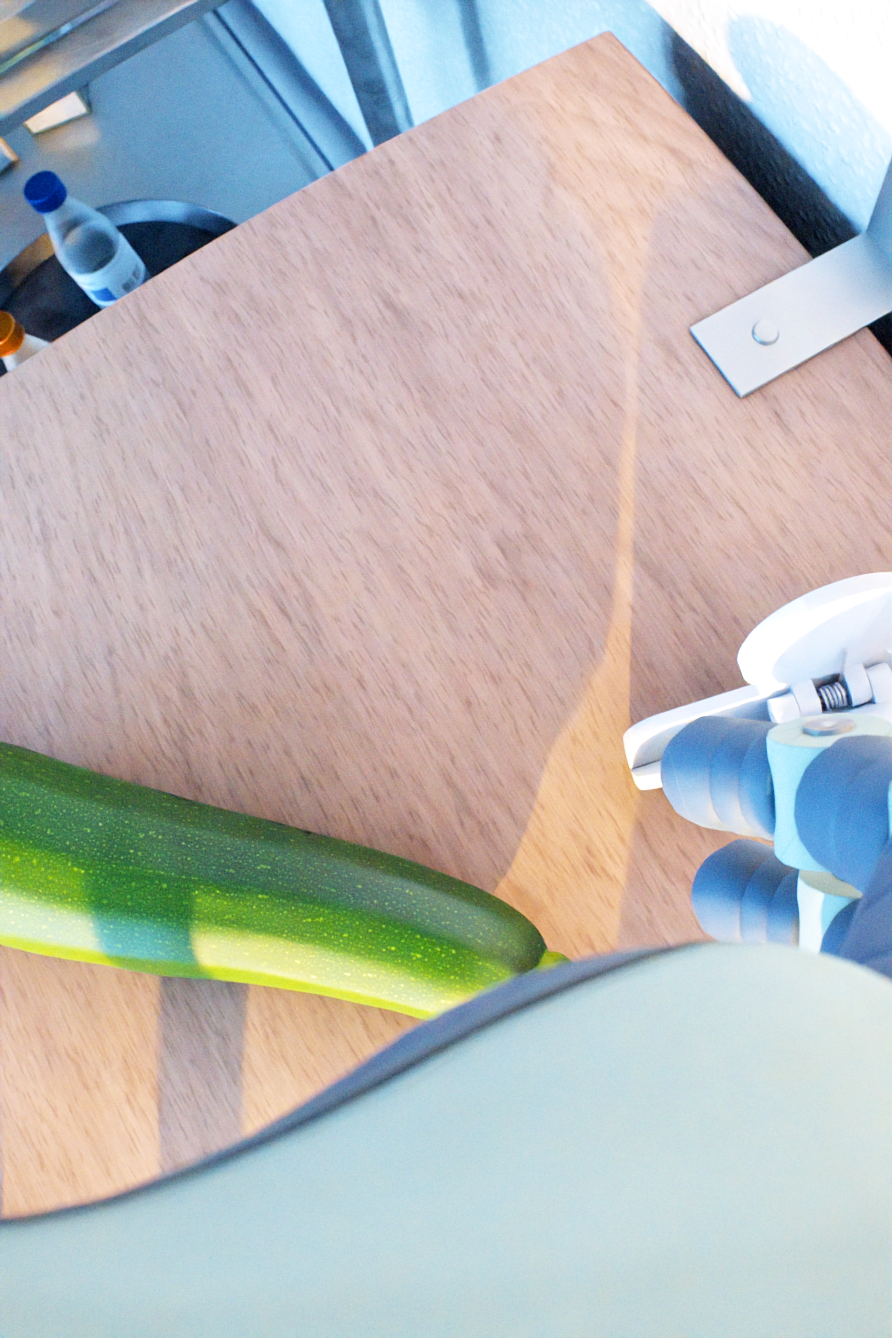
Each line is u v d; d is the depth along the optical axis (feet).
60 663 1.044
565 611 0.982
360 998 0.858
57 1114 0.970
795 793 0.320
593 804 0.950
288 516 1.035
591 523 0.992
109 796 0.888
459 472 1.018
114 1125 0.961
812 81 0.922
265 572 1.029
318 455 1.041
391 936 0.835
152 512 1.057
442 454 1.023
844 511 0.960
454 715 0.980
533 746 0.966
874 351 0.981
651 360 1.010
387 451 1.032
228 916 0.845
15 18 1.284
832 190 1.019
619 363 1.014
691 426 0.994
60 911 0.848
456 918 0.840
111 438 1.078
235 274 1.090
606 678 0.966
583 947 0.930
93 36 1.341
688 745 0.365
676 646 0.962
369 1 1.478
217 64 3.417
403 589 1.007
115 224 3.331
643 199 1.040
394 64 1.641
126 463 1.070
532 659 0.979
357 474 1.032
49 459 1.085
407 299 1.057
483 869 0.954
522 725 0.970
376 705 0.992
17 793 0.868
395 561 1.012
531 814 0.956
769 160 1.099
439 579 1.003
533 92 1.081
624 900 0.932
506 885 0.949
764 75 0.992
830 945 0.338
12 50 1.330
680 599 0.969
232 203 3.299
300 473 1.041
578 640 0.976
